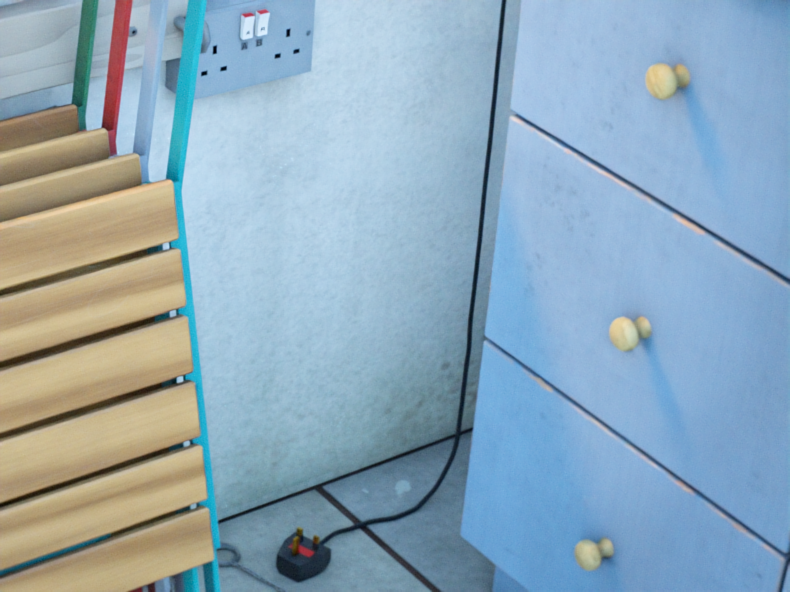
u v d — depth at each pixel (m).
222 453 2.300
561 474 1.987
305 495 2.388
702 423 1.796
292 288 2.253
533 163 1.920
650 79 1.712
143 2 1.948
